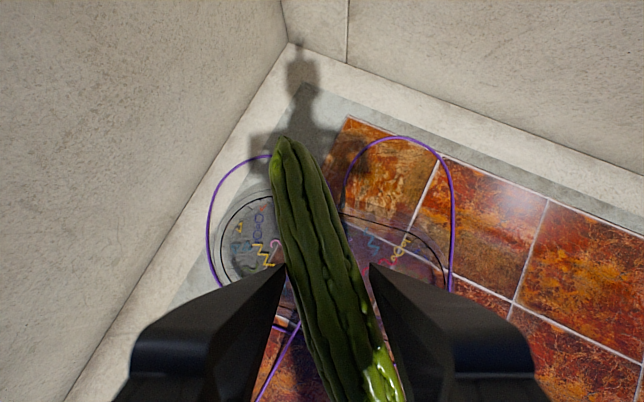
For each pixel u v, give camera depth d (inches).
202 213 12.85
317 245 5.06
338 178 12.68
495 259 11.39
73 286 9.34
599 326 10.56
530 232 11.56
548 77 10.07
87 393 11.29
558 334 10.58
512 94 11.41
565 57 9.20
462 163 12.47
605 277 10.96
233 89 12.48
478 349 2.53
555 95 10.57
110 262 10.36
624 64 8.59
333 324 4.63
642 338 10.37
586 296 10.84
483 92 11.99
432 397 3.51
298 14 12.91
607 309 10.68
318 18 12.57
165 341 2.63
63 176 7.51
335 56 14.27
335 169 12.79
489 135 12.87
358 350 4.53
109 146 8.33
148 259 12.29
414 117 13.34
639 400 9.92
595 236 11.36
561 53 9.15
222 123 12.84
